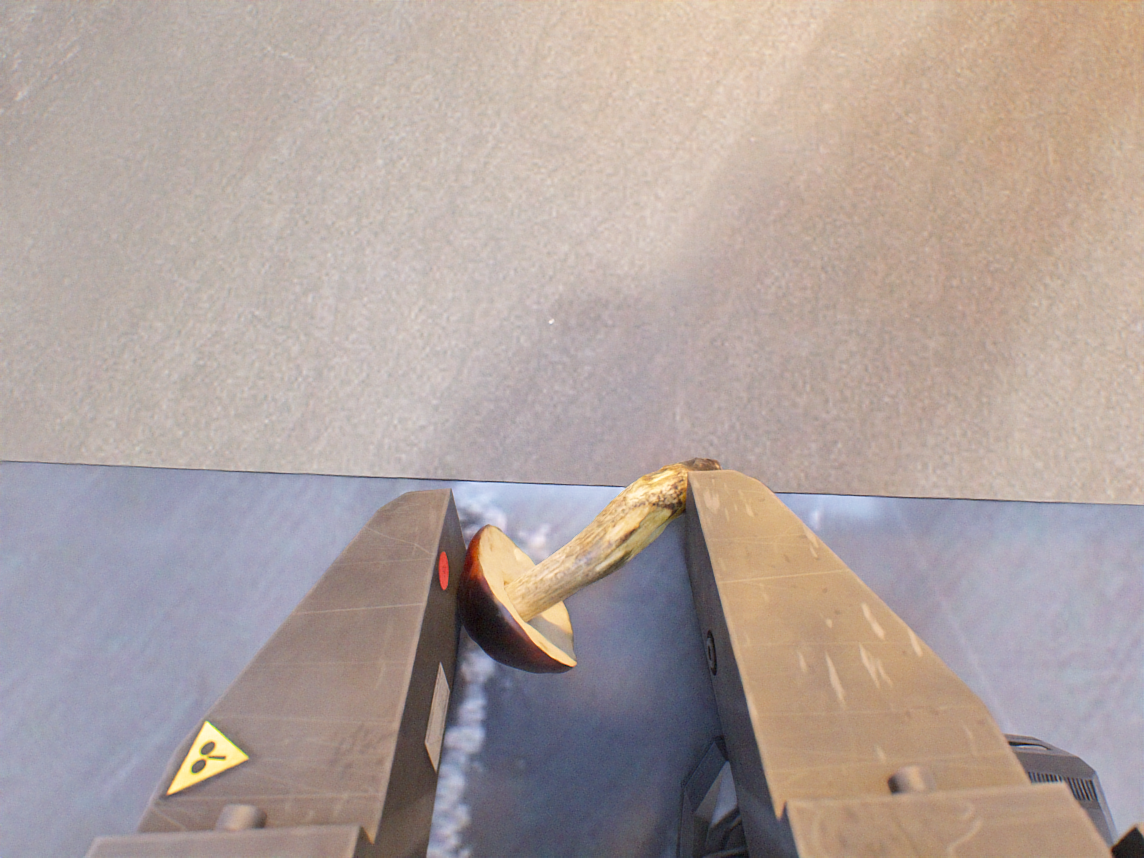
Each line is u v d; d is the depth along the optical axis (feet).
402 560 0.395
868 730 0.285
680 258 0.543
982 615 0.494
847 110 0.565
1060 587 0.496
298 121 0.576
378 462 0.518
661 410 0.520
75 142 0.579
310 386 0.531
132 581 0.514
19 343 0.544
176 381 0.534
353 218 0.557
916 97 0.566
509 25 0.589
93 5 0.606
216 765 0.291
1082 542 0.501
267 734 0.304
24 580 0.516
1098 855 0.217
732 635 0.332
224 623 0.506
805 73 0.572
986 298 0.531
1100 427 0.509
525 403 0.524
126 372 0.537
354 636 0.349
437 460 0.517
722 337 0.530
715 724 0.484
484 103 0.574
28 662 0.504
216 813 0.274
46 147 0.579
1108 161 0.551
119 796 0.484
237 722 0.310
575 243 0.548
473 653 0.498
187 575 0.514
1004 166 0.552
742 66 0.575
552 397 0.524
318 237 0.555
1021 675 0.485
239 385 0.532
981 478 0.504
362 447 0.520
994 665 0.487
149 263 0.554
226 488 0.526
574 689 0.491
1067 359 0.520
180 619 0.507
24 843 0.479
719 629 0.362
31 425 0.531
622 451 0.515
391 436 0.521
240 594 0.510
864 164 0.555
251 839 0.244
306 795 0.278
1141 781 0.468
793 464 0.510
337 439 0.522
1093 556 0.499
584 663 0.495
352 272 0.548
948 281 0.534
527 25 0.588
